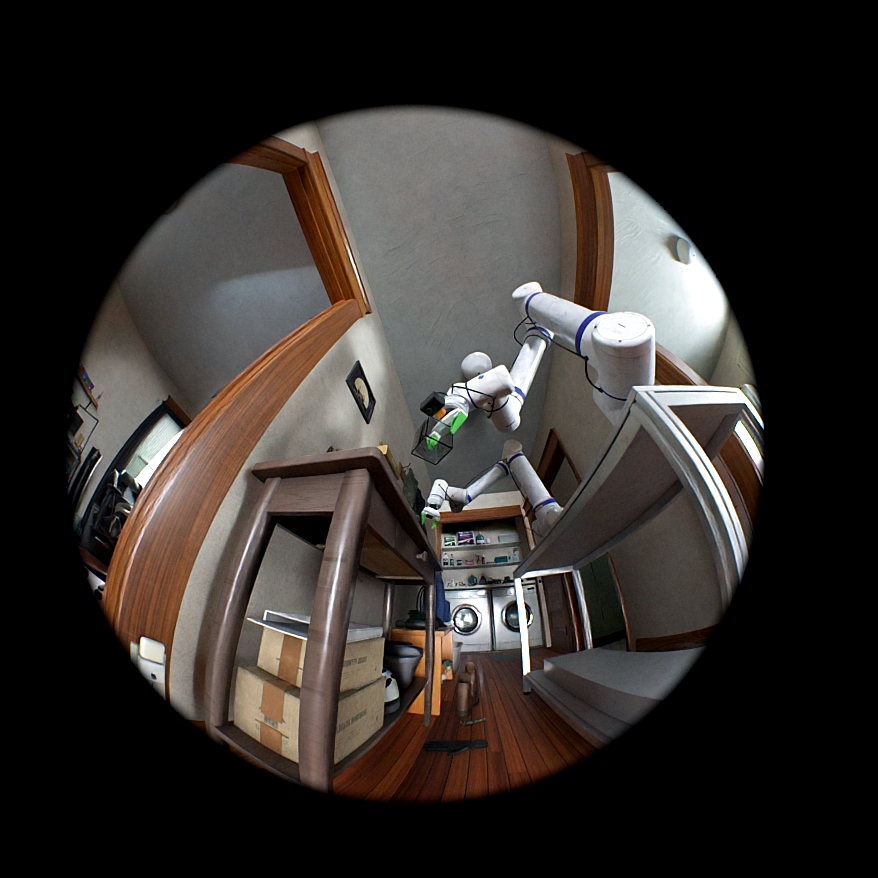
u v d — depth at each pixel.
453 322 1.686
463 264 1.321
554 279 1.293
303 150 0.396
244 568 0.312
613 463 0.340
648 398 0.234
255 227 0.987
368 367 1.328
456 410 0.580
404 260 1.324
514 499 3.593
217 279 1.250
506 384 0.608
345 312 1.003
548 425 2.207
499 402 0.669
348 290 1.095
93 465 0.674
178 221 0.613
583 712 0.282
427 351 1.907
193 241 0.873
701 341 1.144
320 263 0.960
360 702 0.263
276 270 1.311
